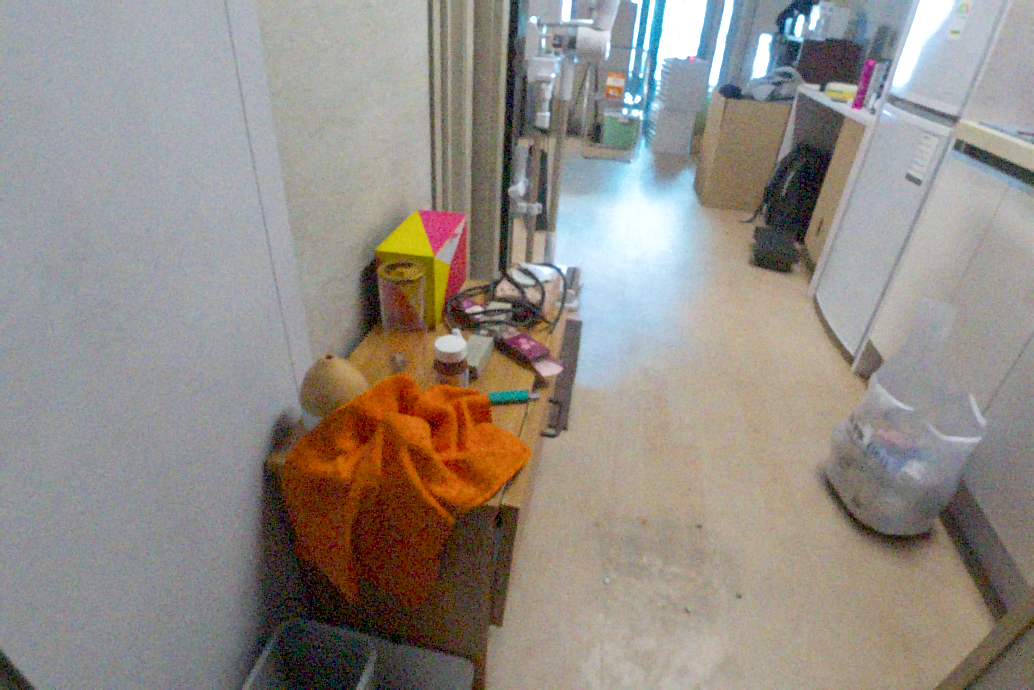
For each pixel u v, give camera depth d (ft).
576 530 4.156
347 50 2.648
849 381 6.041
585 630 3.485
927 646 3.455
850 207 6.788
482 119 6.090
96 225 1.412
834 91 8.104
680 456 4.898
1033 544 3.326
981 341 4.114
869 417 4.019
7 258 1.195
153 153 1.559
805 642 3.465
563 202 10.835
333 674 2.745
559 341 3.492
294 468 2.345
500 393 2.806
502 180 7.177
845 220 6.890
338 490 2.357
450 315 3.532
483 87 5.910
